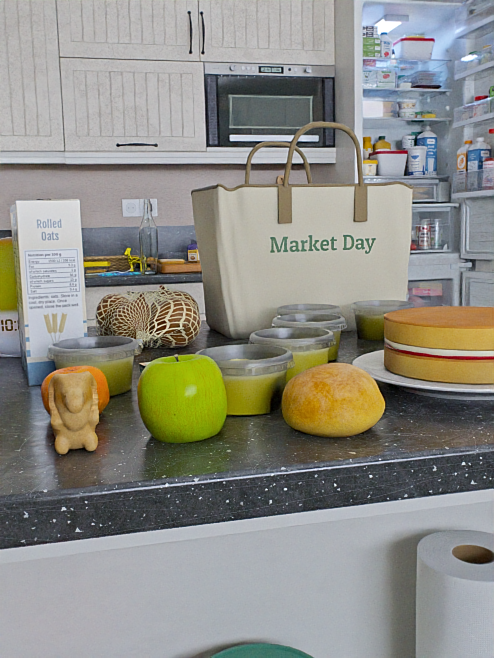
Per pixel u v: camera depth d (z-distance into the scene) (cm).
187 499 48.3
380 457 51.7
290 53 303.0
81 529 46.8
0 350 96.6
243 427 60.1
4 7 274.1
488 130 292.0
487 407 64.6
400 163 319.4
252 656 69.8
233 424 61.1
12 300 95.5
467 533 73.6
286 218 106.4
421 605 68.9
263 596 74.2
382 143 335.9
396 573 77.6
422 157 321.1
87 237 327.7
